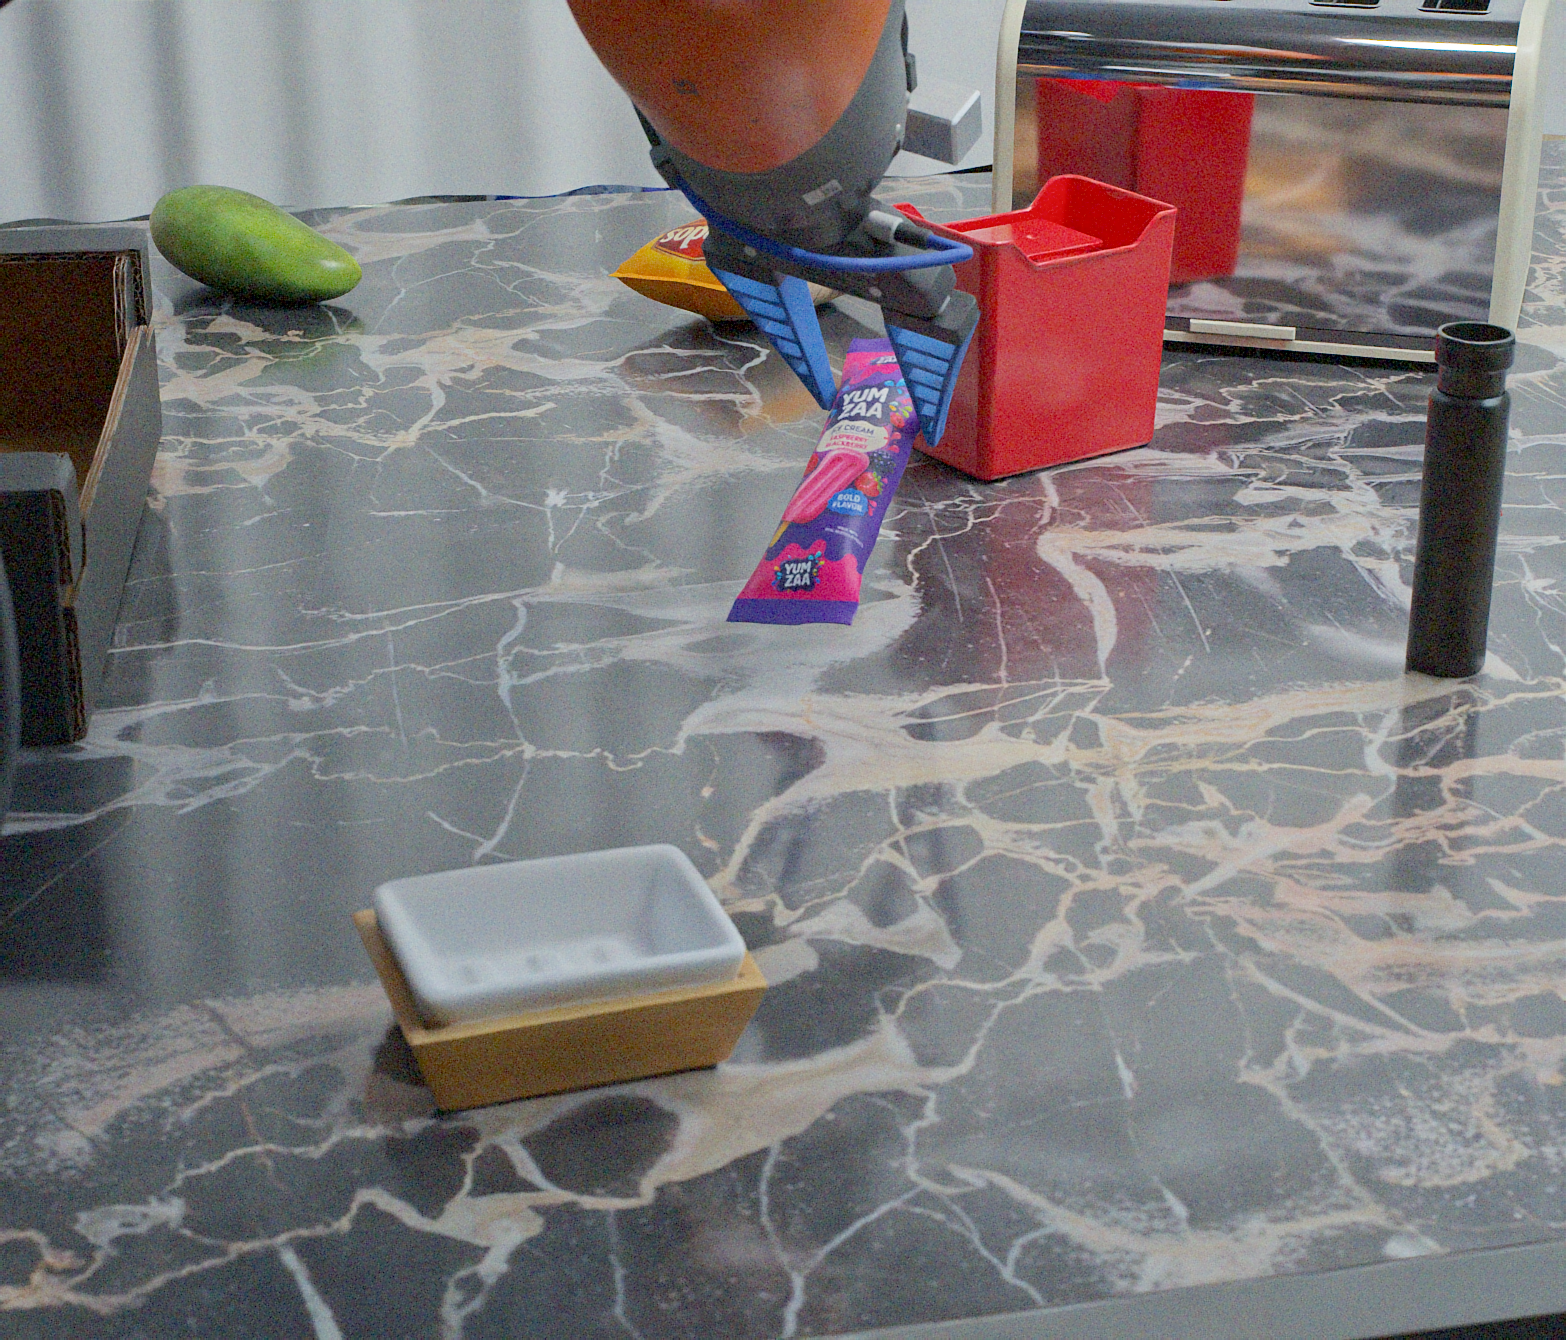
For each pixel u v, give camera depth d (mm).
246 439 1676
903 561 1514
